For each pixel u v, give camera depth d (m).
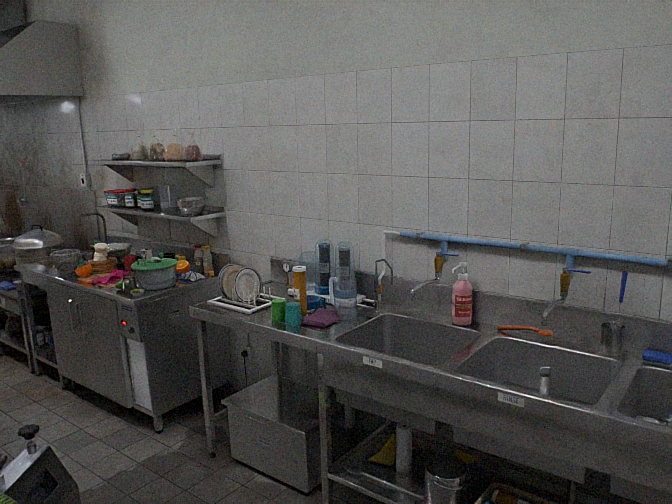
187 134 3.621
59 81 4.104
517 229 2.420
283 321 2.658
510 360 2.399
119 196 3.891
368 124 2.776
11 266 4.665
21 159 5.122
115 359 3.347
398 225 2.783
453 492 2.214
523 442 1.928
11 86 3.847
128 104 3.950
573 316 2.318
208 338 3.536
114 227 4.362
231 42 3.232
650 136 2.044
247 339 3.617
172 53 3.562
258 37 3.100
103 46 4.005
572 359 2.236
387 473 2.531
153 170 3.916
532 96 2.274
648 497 1.741
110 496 2.774
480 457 2.670
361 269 2.974
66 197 4.697
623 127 2.093
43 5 4.403
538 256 2.386
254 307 2.838
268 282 3.334
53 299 3.704
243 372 3.736
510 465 2.580
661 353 2.097
